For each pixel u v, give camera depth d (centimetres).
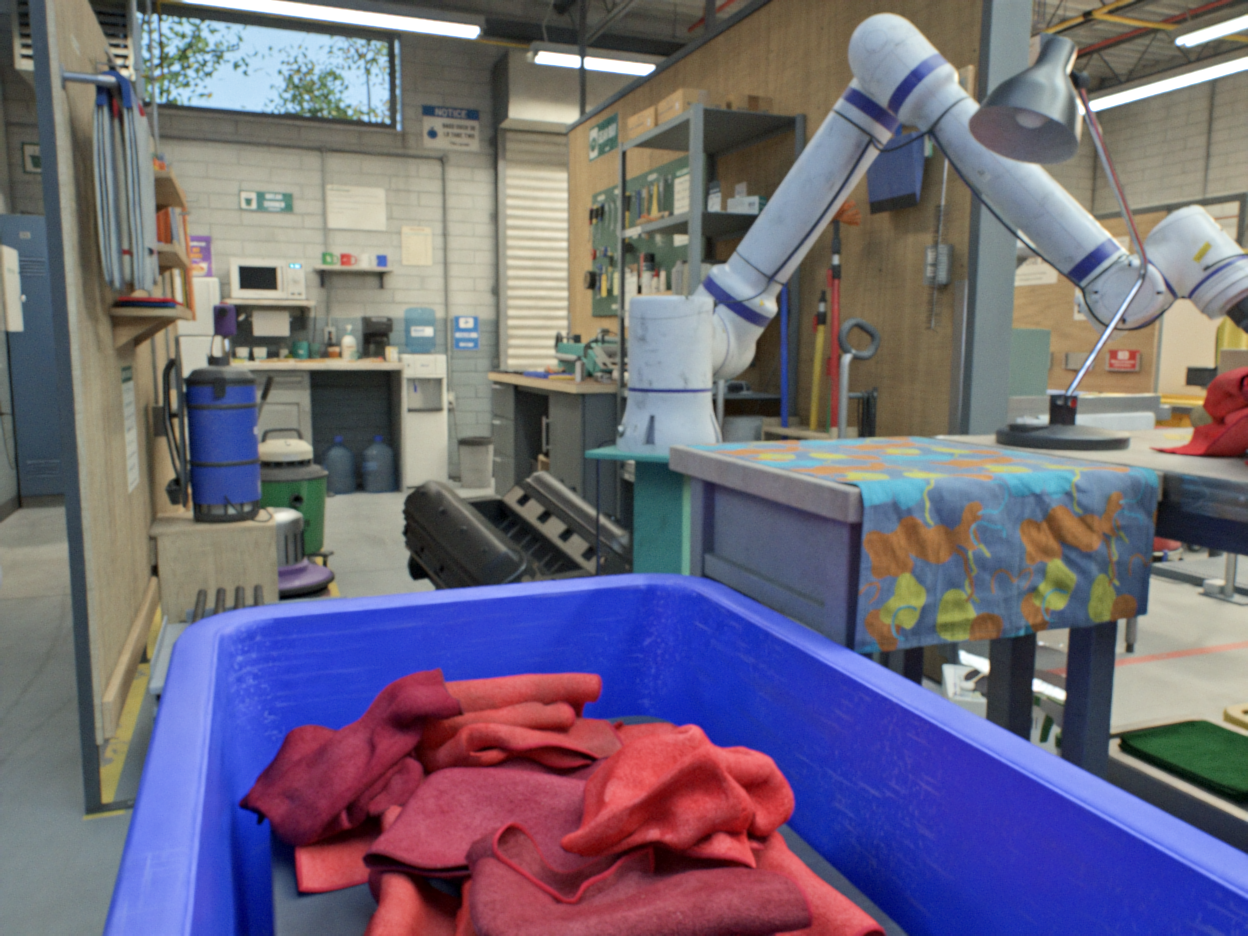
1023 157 139.5
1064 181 927.8
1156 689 302.2
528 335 750.7
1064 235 151.7
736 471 119.5
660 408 175.5
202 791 68.0
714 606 119.2
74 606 211.9
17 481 606.5
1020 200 154.0
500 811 85.1
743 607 114.5
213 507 341.8
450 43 708.4
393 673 116.2
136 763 244.6
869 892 89.3
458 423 744.3
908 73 157.8
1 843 206.0
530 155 734.3
